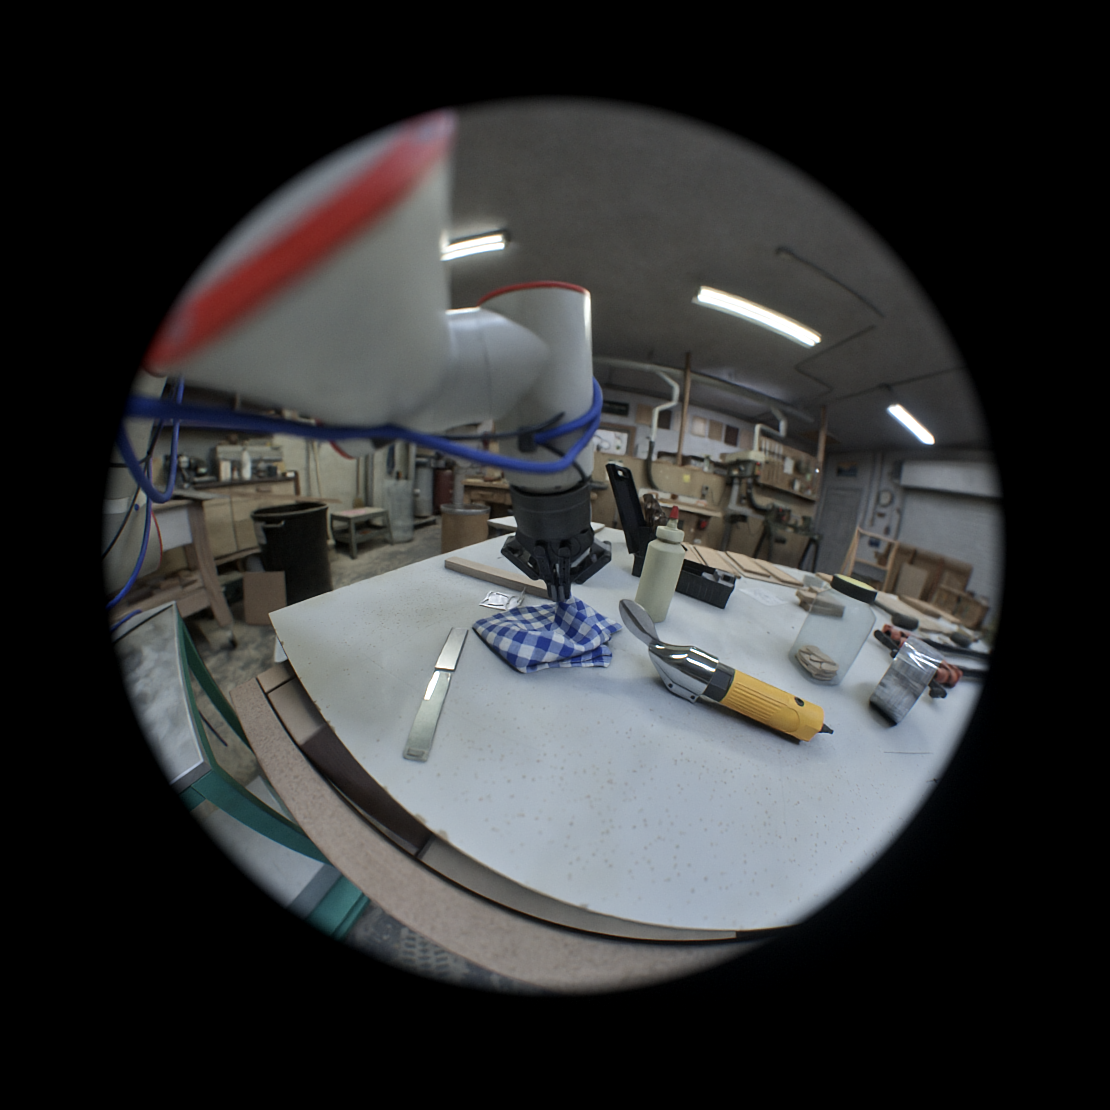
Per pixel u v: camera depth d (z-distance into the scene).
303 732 0.116
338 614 0.262
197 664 0.155
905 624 0.286
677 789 0.119
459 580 0.438
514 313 0.102
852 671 0.205
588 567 0.260
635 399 3.802
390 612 0.299
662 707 0.204
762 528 2.501
